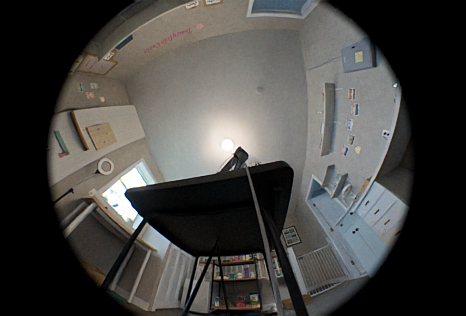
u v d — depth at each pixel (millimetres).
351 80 682
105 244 687
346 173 1090
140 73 1330
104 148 995
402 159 336
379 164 368
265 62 1382
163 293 688
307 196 2326
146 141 1988
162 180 2378
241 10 680
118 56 733
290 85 1550
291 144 2088
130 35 484
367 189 468
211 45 1236
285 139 2038
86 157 716
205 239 520
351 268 727
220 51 1296
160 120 1805
